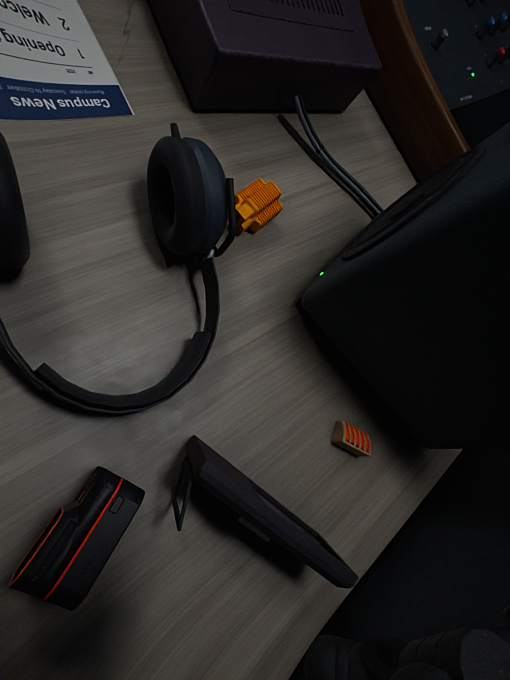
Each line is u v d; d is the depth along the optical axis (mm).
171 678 257
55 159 304
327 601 320
